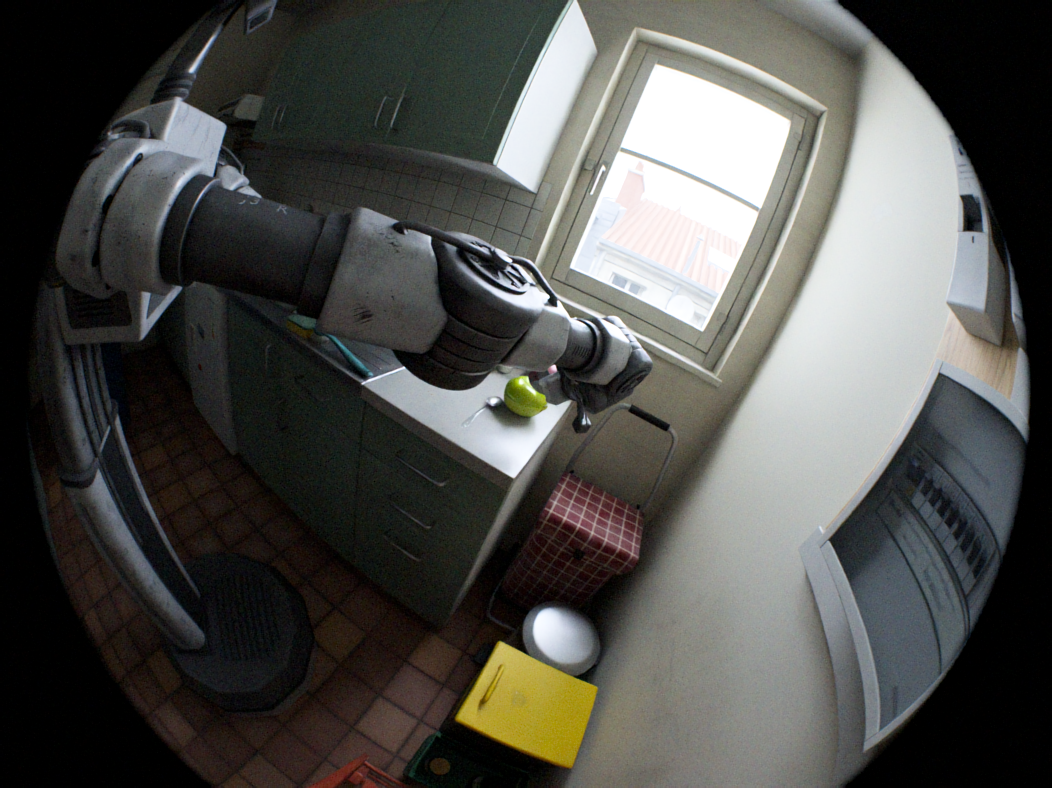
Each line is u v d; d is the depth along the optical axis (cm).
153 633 45.2
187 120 13.2
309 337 79.3
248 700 43.6
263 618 64.3
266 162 137.8
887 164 35.2
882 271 39.6
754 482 64.7
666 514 109.0
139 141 5.6
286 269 15.3
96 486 20.0
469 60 62.1
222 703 37.9
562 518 92.6
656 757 33.9
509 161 75.8
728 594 51.3
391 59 67.5
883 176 37.9
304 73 77.8
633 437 114.5
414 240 19.1
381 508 85.7
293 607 73.0
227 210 12.1
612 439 117.6
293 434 93.1
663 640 61.7
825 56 41.6
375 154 106.2
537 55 57.0
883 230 39.6
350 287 16.6
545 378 58.2
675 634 59.1
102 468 22.6
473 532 74.9
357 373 74.4
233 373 101.3
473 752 58.8
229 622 57.1
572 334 30.8
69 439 14.4
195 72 11.3
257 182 144.9
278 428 89.8
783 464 56.5
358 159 117.0
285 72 80.1
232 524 101.7
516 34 55.8
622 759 40.1
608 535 92.4
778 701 23.9
